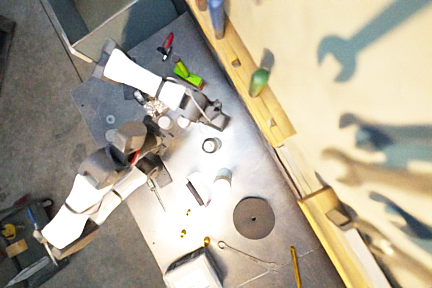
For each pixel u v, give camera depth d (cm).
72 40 81.0
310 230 69.5
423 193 10.7
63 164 183.9
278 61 27.7
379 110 15.2
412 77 11.6
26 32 189.6
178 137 76.1
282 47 24.4
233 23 37.4
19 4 190.8
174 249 76.2
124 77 38.0
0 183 193.3
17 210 165.9
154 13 84.1
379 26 11.8
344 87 17.6
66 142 183.5
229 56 38.1
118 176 39.6
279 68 28.6
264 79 27.0
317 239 69.2
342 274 33.2
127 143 38.0
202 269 67.8
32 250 165.3
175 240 76.2
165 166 76.8
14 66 191.4
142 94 61.8
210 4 28.5
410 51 10.9
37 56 187.9
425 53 10.3
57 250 38.4
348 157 16.4
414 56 10.9
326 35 16.3
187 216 72.5
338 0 13.5
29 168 188.9
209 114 46.2
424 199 15.8
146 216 77.8
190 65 75.5
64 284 183.5
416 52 10.7
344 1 13.1
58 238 38.6
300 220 70.0
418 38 10.2
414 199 16.9
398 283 29.9
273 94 37.0
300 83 25.0
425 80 11.0
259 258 71.9
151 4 79.1
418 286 24.5
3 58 190.8
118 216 176.3
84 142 181.0
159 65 77.2
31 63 188.8
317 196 34.7
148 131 50.7
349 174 16.9
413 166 15.1
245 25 32.1
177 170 76.1
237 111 73.1
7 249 161.6
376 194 22.2
